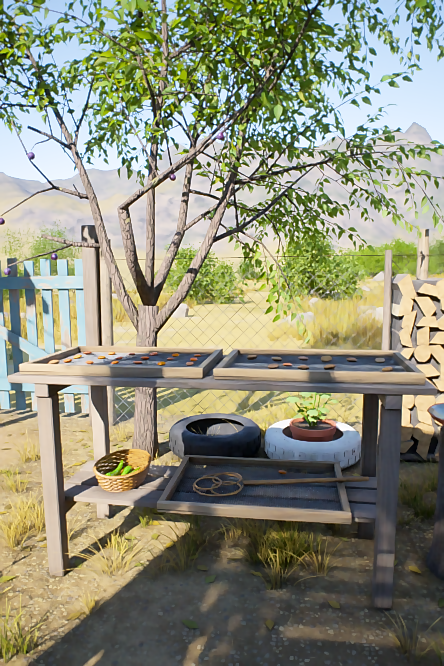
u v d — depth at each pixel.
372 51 2.812
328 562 1.761
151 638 1.391
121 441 3.096
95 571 1.720
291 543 1.837
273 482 1.746
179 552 1.732
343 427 2.845
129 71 2.206
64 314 3.427
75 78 2.892
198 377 1.524
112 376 1.571
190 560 1.787
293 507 1.622
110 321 3.340
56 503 1.648
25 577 1.681
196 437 2.703
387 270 2.691
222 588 1.621
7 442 3.078
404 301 2.563
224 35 1.853
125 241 2.317
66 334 3.445
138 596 1.582
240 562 1.771
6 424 3.456
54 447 1.625
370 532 1.901
